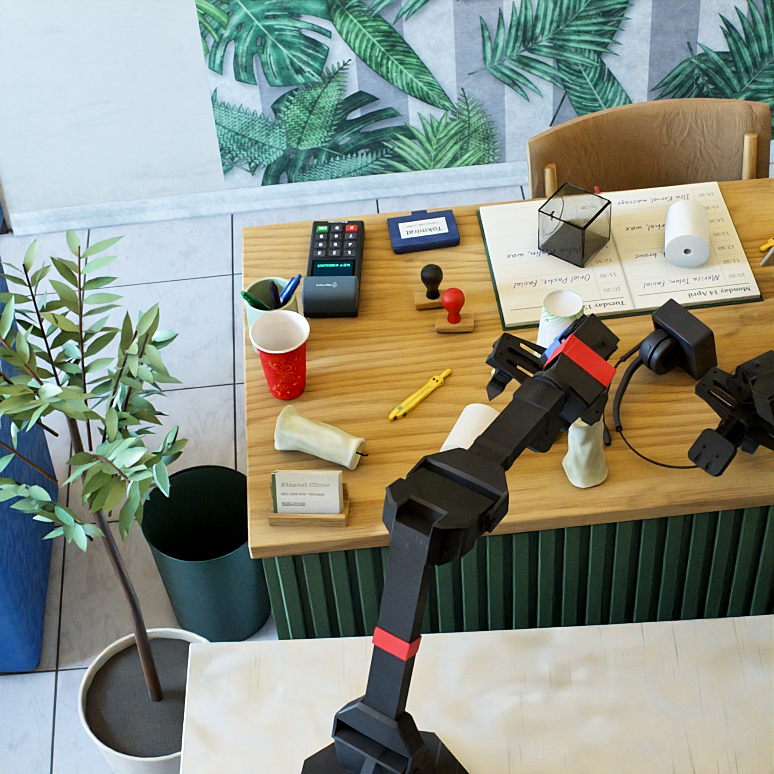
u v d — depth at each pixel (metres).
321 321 2.298
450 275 2.349
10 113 3.404
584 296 2.288
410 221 2.412
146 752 2.423
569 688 1.910
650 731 1.862
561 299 2.151
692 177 2.622
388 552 2.065
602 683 1.912
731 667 1.916
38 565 2.840
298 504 2.042
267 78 3.401
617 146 2.570
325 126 3.507
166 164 3.545
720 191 2.444
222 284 3.471
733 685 1.898
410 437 2.136
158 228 3.613
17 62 3.311
